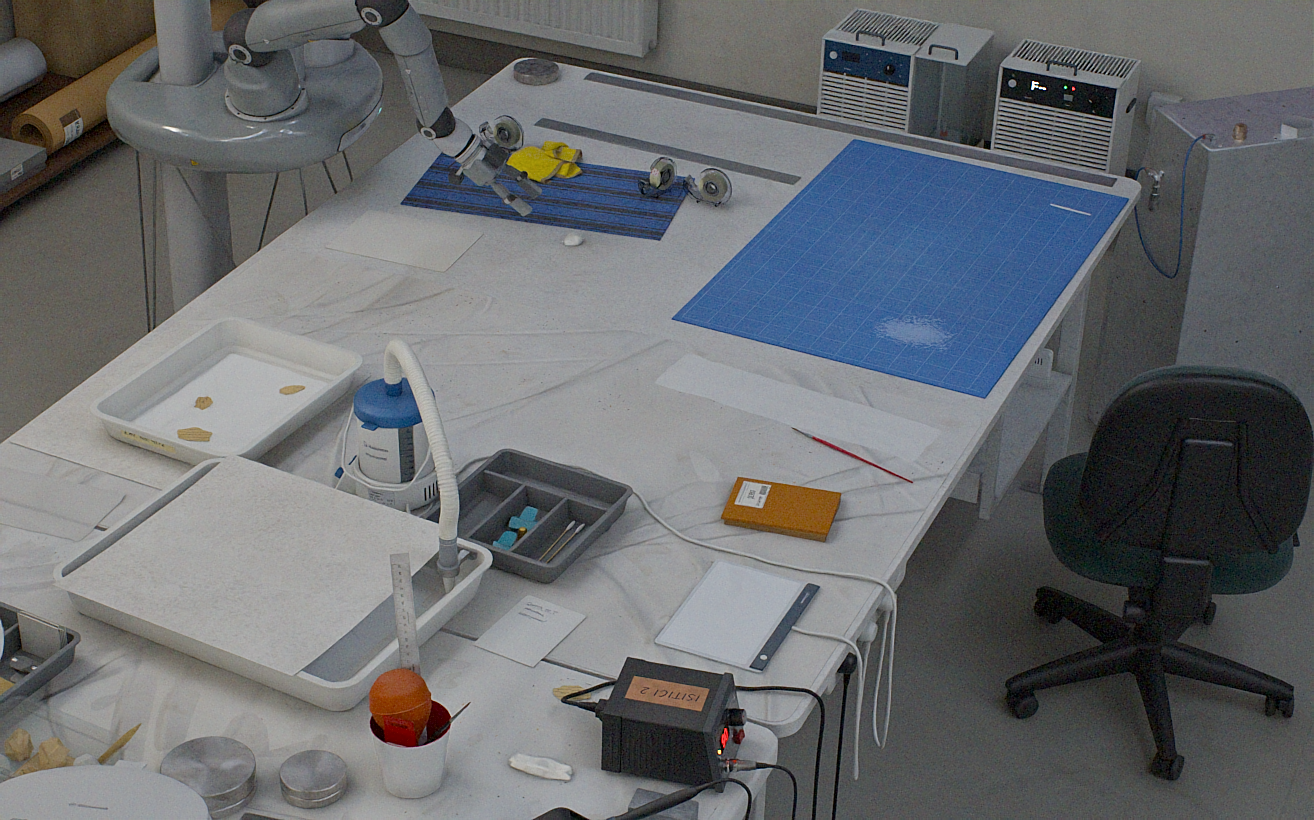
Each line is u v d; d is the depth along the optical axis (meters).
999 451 4.524
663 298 4.346
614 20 6.716
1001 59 6.426
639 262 4.467
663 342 4.200
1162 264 5.049
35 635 3.333
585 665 3.382
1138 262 5.145
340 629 3.335
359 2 4.173
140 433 3.809
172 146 4.476
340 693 3.237
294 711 3.272
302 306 4.275
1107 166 6.081
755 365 4.141
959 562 4.950
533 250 4.496
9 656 3.350
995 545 5.009
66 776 2.162
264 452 3.827
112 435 3.855
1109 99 5.990
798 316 4.296
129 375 4.041
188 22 4.576
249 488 3.635
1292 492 4.022
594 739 3.239
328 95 4.591
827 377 4.114
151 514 3.588
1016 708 4.484
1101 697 4.568
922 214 4.675
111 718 3.246
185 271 4.846
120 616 3.391
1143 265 5.127
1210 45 6.166
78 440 3.857
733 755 3.190
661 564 3.606
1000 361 4.176
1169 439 3.961
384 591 3.418
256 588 3.414
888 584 3.597
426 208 4.637
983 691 4.573
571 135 4.955
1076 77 6.004
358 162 6.545
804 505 3.727
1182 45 6.197
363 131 4.625
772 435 3.941
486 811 3.104
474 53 7.103
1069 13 6.283
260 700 3.290
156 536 3.520
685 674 3.199
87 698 3.282
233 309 4.257
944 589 4.864
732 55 6.760
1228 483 4.003
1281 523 4.063
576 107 5.080
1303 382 5.219
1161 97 6.252
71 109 6.371
